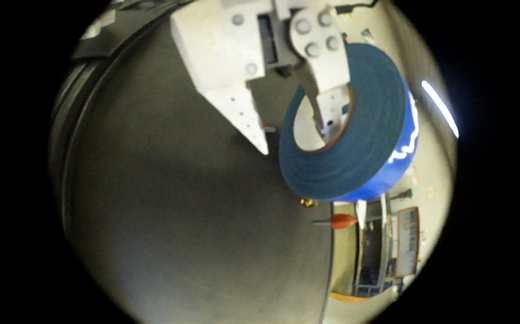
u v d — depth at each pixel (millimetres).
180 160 92
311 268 118
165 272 52
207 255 74
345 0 844
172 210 75
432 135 1132
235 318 52
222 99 59
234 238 91
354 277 1672
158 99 95
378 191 55
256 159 135
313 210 158
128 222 53
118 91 71
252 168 128
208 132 115
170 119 97
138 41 89
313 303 92
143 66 93
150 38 107
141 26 66
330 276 131
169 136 92
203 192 93
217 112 129
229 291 66
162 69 107
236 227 96
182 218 77
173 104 103
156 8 96
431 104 929
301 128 134
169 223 70
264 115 171
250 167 127
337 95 57
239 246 90
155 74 100
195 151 101
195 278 60
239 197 108
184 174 90
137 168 70
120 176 60
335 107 64
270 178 136
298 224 134
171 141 92
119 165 62
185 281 55
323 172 78
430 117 1143
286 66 258
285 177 126
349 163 59
